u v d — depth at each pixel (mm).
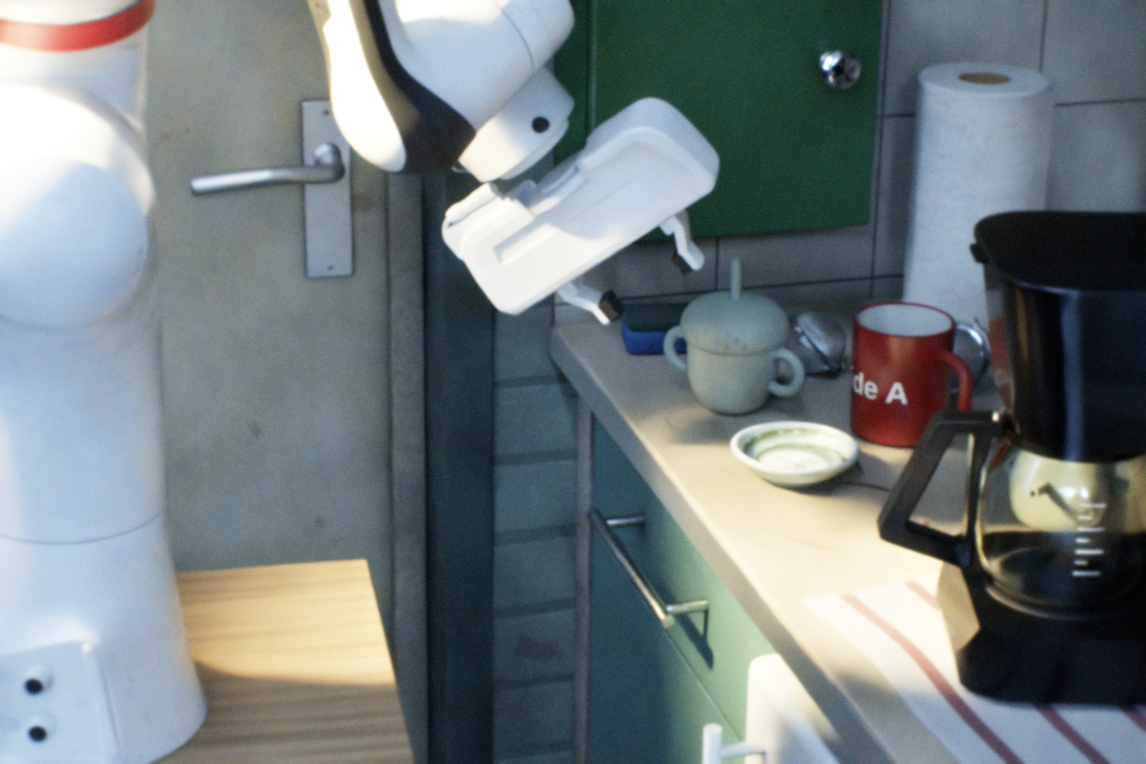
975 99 1942
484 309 2034
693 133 1651
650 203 1656
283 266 2073
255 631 1526
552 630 2182
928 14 2058
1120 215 1473
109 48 1289
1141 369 1360
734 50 1905
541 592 2167
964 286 2001
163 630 1375
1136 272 1371
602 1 1859
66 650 1330
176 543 2139
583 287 1732
